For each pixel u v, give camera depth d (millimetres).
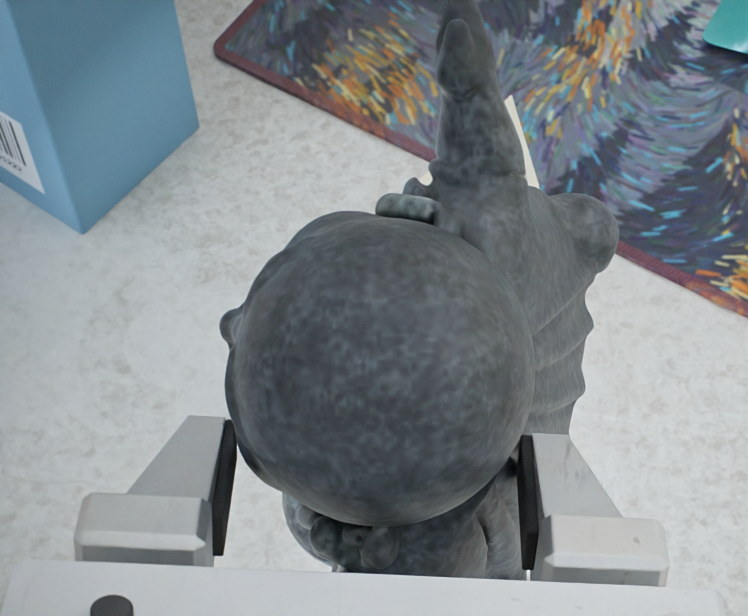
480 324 254
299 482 259
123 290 559
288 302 254
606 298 563
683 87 606
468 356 252
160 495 262
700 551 517
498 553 313
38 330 551
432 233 264
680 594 254
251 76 607
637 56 613
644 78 608
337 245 258
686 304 563
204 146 590
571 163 588
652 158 590
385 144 593
